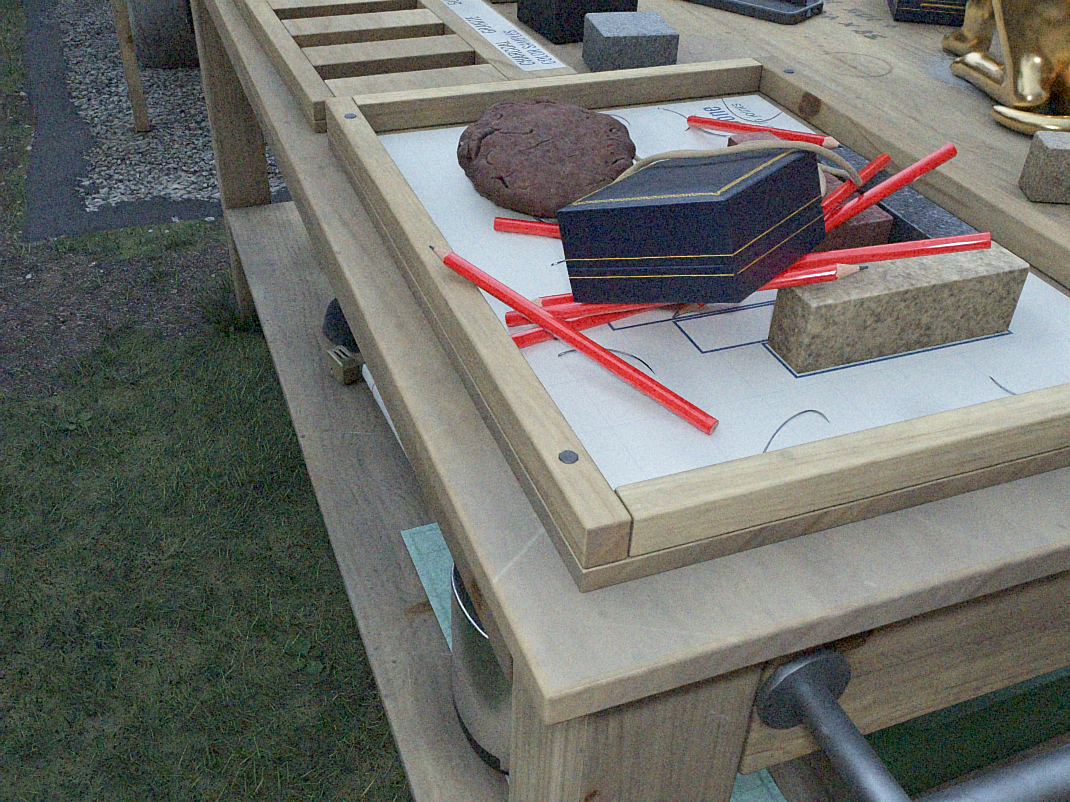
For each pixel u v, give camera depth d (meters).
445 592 1.204
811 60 0.928
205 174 2.715
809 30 1.003
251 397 1.919
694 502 0.389
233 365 2.001
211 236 2.432
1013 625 0.524
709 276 0.453
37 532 1.614
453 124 0.745
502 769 1.000
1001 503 0.445
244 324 2.123
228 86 1.870
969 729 0.956
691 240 0.452
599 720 0.438
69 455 1.739
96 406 1.881
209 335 2.085
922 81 0.891
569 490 0.391
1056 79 0.800
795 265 0.500
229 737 1.325
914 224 0.547
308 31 0.871
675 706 0.454
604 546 0.383
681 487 0.395
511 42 0.863
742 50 0.945
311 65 0.803
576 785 0.468
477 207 0.635
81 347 2.036
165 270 2.295
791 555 0.415
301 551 1.599
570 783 0.475
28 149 2.808
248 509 1.672
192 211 2.526
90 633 1.455
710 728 0.475
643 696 0.377
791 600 0.395
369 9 0.954
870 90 0.868
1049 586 0.514
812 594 0.398
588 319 0.522
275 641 1.454
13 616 1.470
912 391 0.490
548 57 0.835
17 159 2.754
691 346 0.515
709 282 0.455
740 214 0.446
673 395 0.462
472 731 1.008
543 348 0.510
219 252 2.368
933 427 0.431
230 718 1.348
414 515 1.313
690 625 0.384
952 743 0.960
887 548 0.420
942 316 0.510
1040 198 0.693
